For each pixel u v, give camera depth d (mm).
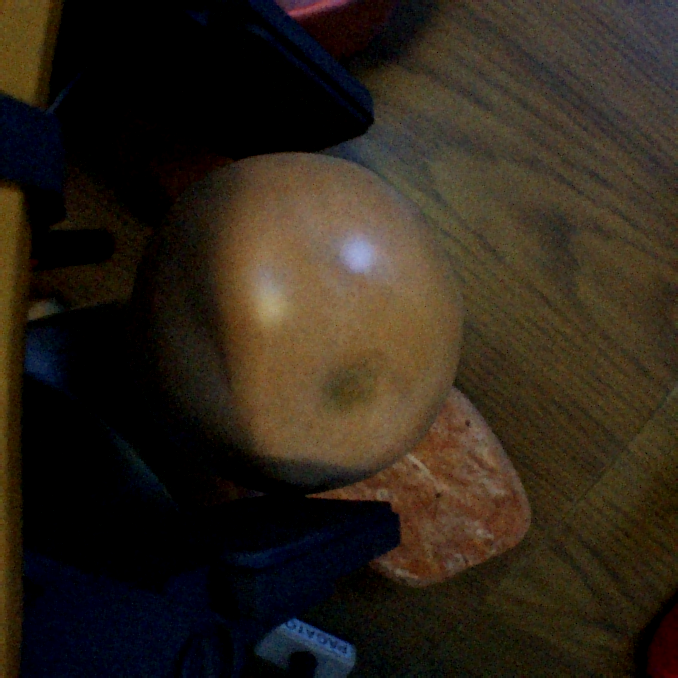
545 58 219
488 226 237
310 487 92
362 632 287
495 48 220
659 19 210
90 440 254
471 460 223
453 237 239
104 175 245
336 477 92
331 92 86
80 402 114
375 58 225
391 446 92
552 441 255
